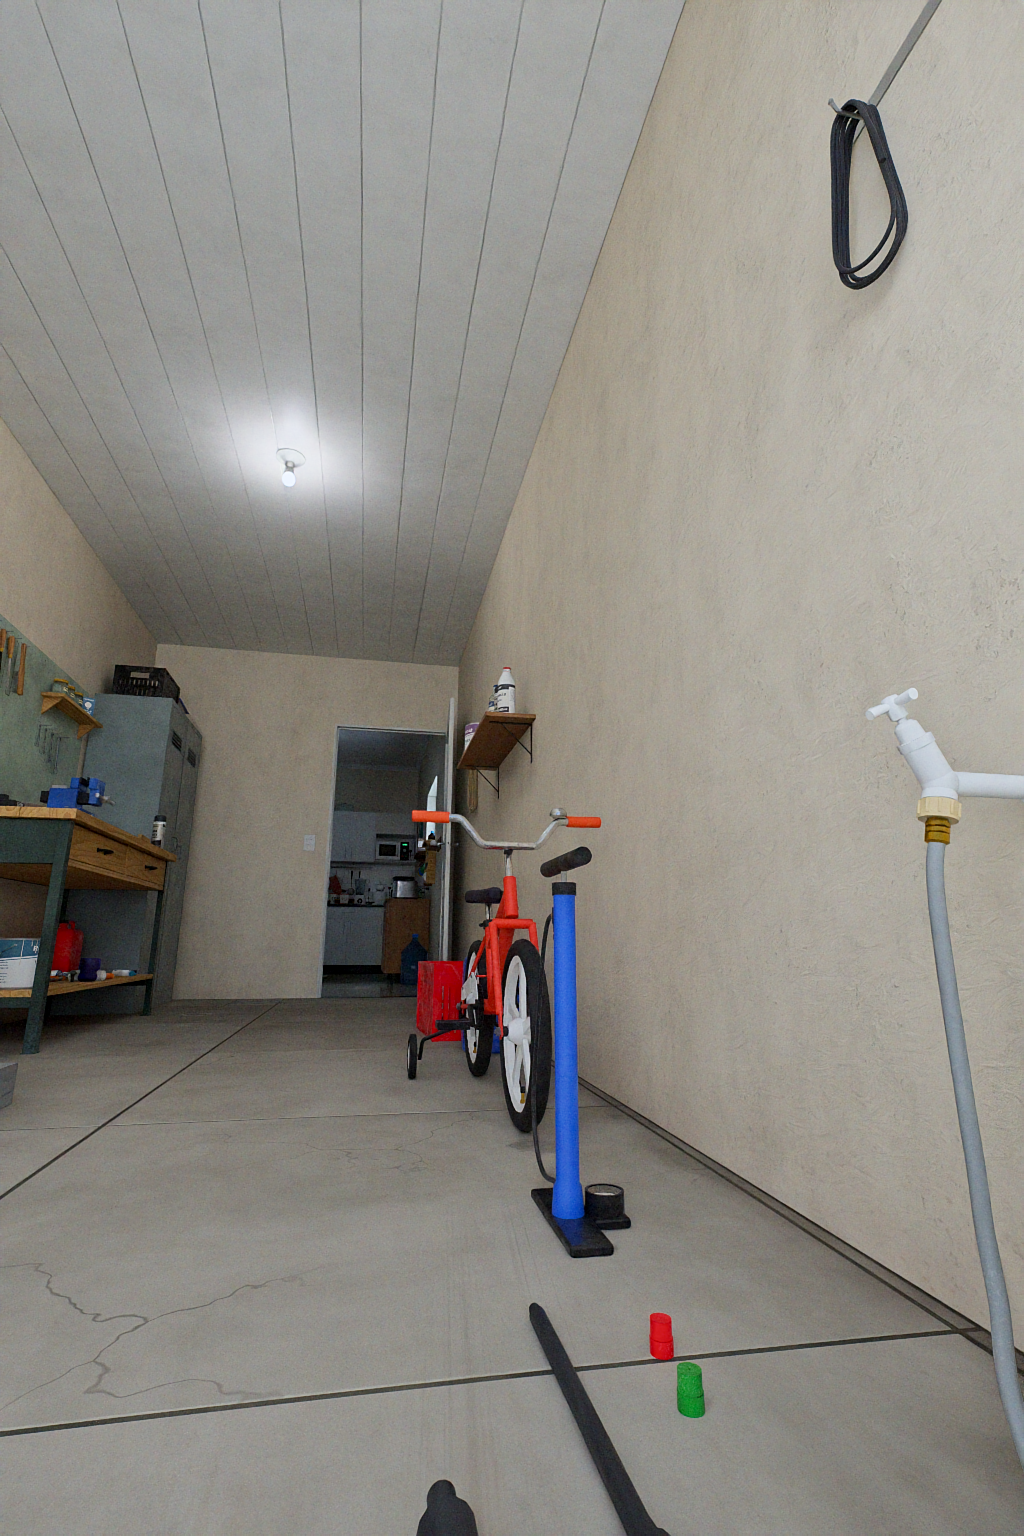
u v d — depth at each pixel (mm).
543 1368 706
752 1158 1256
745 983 1307
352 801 10682
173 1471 569
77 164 2252
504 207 2367
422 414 3284
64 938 3879
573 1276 899
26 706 3670
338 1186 1225
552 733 2825
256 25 1911
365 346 2915
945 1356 734
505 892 1865
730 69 1578
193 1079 2177
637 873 1857
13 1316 803
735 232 1509
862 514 1056
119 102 2087
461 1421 627
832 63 1200
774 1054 1205
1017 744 783
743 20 1530
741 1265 934
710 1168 1341
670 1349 725
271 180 2290
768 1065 1221
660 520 1831
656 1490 551
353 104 2084
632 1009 1842
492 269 2581
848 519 1088
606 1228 1042
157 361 3000
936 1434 618
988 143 870
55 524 3927
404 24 1906
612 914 2028
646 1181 1260
